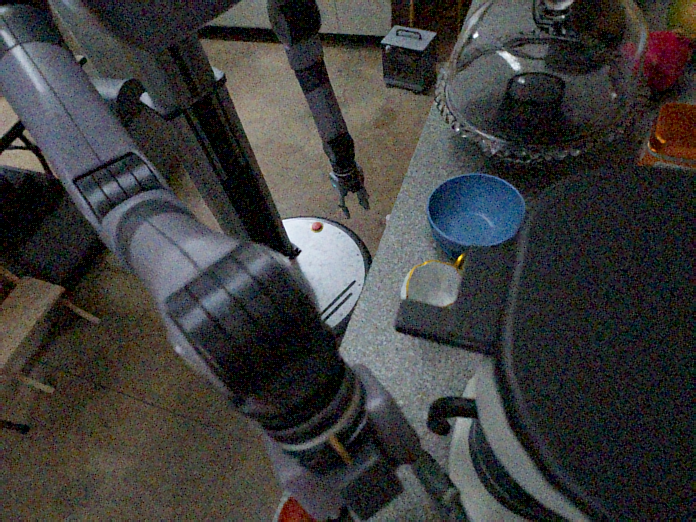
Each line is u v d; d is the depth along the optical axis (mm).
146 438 1483
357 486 242
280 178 2037
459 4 2093
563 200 231
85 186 430
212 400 1519
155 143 1999
